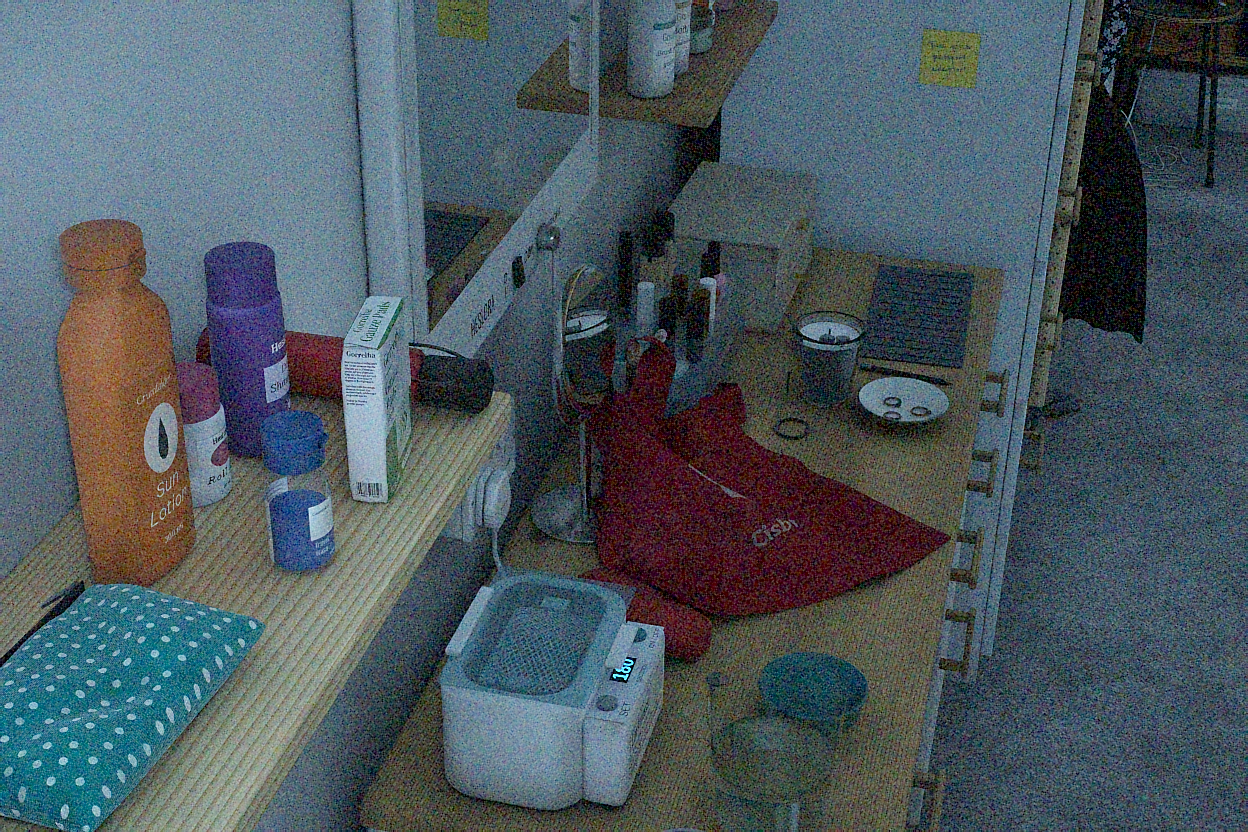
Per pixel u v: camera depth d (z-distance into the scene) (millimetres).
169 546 1018
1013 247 2575
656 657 1625
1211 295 4214
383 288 1511
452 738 1562
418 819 1573
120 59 1074
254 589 1016
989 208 2556
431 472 1127
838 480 2059
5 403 1004
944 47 2462
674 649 1745
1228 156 4966
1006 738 2836
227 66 1211
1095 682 2961
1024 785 2742
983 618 2885
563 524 1950
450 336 1644
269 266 1087
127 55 1081
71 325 940
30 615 992
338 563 1040
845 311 2429
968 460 2102
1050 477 3508
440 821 1569
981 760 2790
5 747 845
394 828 1586
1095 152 3498
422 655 1808
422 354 1187
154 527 1002
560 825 1565
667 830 1482
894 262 2565
